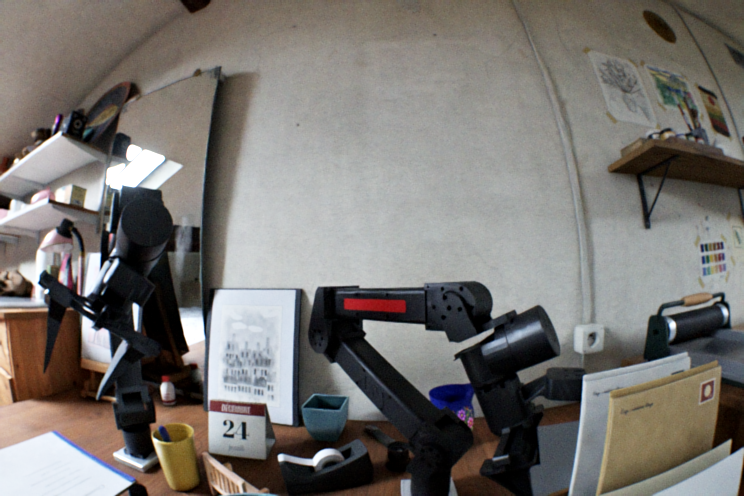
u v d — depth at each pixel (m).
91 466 0.288
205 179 0.788
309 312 0.708
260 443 0.467
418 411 0.358
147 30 0.907
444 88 0.724
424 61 0.740
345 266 0.708
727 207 0.553
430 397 0.519
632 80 0.647
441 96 0.722
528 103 0.690
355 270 0.704
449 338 0.314
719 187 0.565
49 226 0.877
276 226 0.741
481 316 0.322
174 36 0.912
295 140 0.761
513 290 0.652
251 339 0.685
